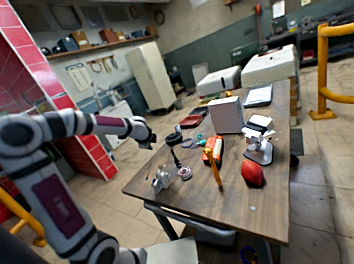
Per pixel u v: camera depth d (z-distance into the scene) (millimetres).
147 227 1584
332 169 1407
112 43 4194
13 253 289
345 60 3313
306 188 1347
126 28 4891
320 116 2027
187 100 5094
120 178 2547
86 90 3869
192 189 648
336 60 3487
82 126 341
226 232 499
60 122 309
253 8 4103
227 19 4500
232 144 809
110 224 1793
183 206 592
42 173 279
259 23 4199
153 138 602
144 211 1776
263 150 618
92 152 2438
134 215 1779
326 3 3466
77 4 3799
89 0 4016
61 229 292
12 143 243
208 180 658
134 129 463
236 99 797
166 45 5825
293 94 1895
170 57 5998
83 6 3891
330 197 1223
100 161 2530
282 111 904
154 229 1536
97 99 3435
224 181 623
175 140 1024
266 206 482
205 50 5236
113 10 4536
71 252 301
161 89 4336
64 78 3512
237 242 924
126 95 4508
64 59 3530
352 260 906
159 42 5901
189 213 567
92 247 330
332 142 1655
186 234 1073
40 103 2253
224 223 487
